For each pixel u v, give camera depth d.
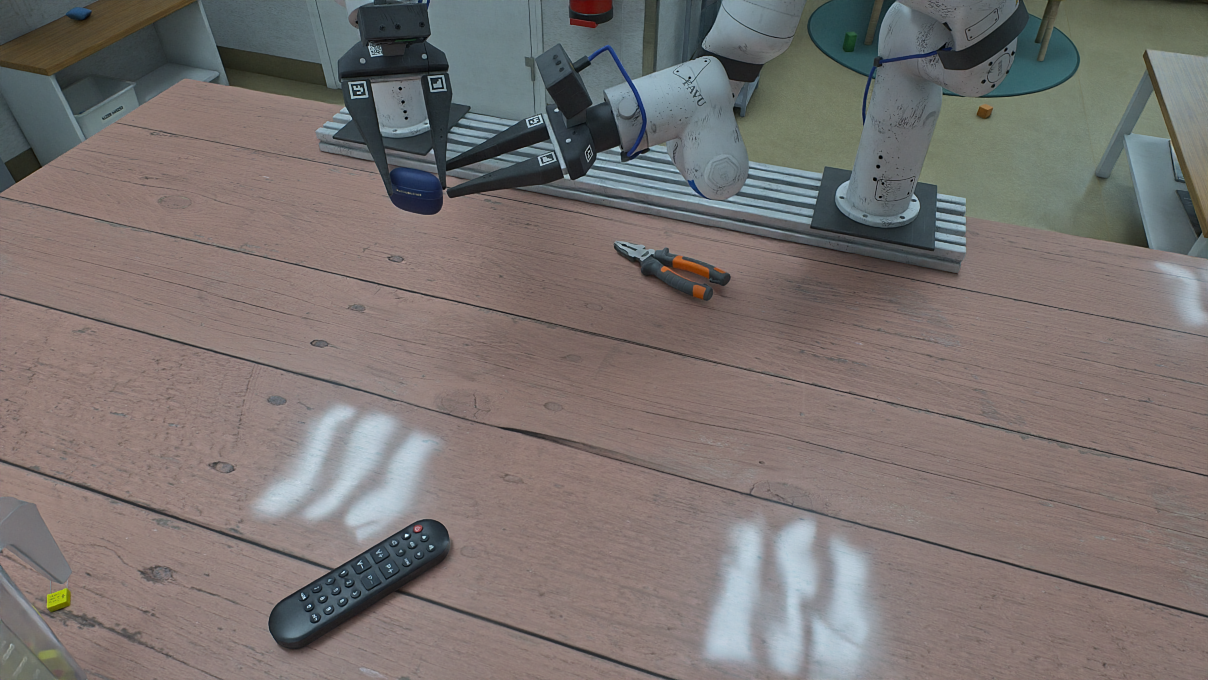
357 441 0.940
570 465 0.916
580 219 1.275
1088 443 0.946
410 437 0.945
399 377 1.017
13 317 1.095
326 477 0.902
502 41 2.963
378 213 1.283
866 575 0.816
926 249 1.153
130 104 2.873
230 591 0.798
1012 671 0.745
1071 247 1.229
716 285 1.156
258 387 1.002
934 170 2.936
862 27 3.884
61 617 0.777
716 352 1.054
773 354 1.052
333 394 0.994
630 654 0.754
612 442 0.942
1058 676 0.742
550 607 0.788
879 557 0.832
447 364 1.034
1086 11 4.068
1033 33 3.845
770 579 0.812
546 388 1.005
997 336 1.081
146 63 3.188
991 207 2.761
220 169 1.377
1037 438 0.951
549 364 1.036
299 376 1.017
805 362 1.042
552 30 2.878
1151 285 1.163
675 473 0.909
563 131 0.863
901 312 1.115
